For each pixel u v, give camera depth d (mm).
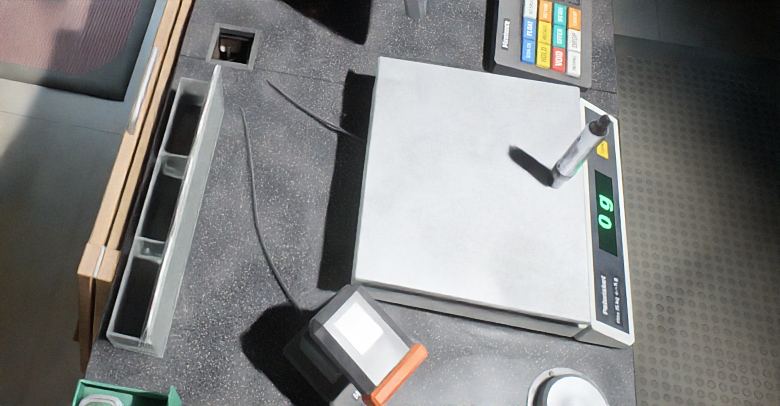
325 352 783
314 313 943
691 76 2120
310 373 889
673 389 1694
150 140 1102
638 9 2250
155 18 2271
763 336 1750
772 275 1823
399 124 979
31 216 1947
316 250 985
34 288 1849
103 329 938
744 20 2221
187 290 961
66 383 1732
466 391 891
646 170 1974
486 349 916
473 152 956
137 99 1083
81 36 2236
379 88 1008
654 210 1916
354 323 768
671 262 1845
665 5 2256
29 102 2126
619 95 2093
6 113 2109
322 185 1033
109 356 921
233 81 1123
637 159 1991
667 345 1744
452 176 939
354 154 1056
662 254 1856
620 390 888
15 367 1753
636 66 2142
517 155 952
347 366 757
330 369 840
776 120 2042
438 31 1163
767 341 1744
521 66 1092
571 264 878
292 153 1059
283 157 1056
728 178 1957
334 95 1107
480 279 871
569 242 892
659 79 2118
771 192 1935
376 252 890
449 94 1001
